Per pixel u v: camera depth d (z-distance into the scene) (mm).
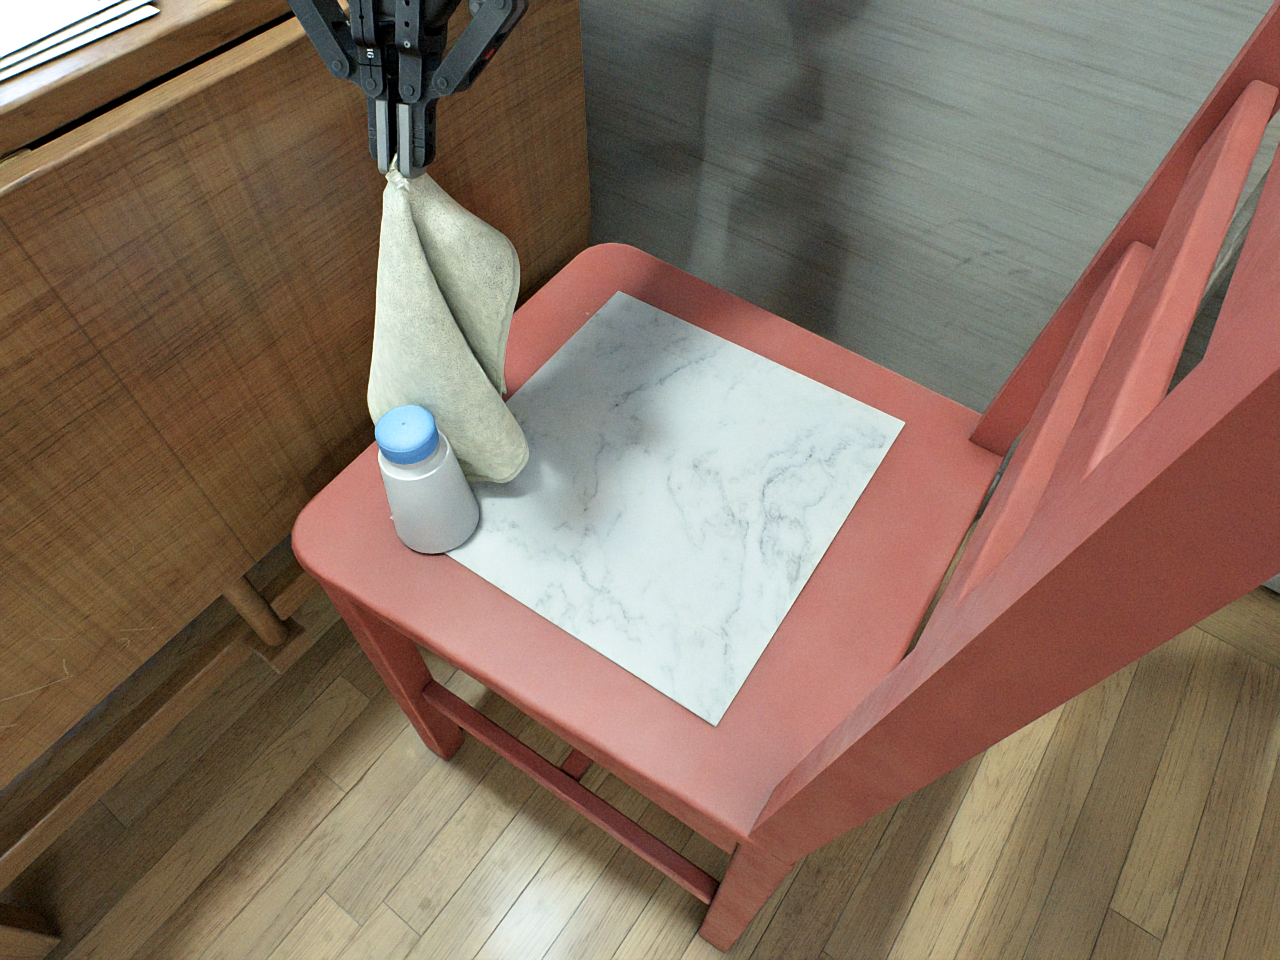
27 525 500
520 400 677
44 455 487
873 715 302
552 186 774
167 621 636
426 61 420
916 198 884
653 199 1121
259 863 891
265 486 654
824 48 832
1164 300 297
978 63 753
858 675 539
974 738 254
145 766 953
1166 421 166
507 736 777
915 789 304
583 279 766
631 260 781
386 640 702
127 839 906
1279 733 970
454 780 944
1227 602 162
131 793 935
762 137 949
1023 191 808
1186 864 888
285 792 936
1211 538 154
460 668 556
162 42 451
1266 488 140
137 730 806
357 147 568
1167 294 299
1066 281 844
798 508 614
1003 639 212
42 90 415
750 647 549
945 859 892
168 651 1037
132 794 934
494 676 540
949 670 236
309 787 939
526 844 903
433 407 540
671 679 536
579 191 815
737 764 505
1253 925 851
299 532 605
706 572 582
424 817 920
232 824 915
